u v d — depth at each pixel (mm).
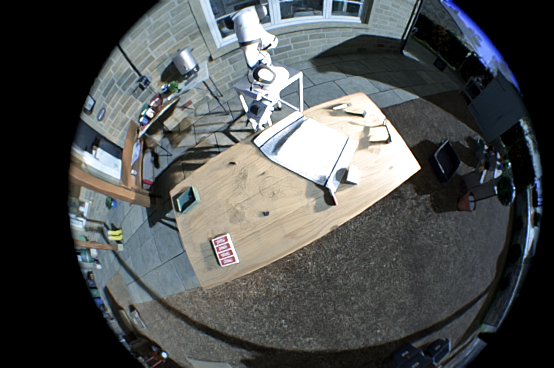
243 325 1200
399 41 1903
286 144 785
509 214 1370
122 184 768
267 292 1315
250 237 707
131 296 1017
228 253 671
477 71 1447
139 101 890
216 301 1256
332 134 821
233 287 1308
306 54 1919
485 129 1766
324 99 1800
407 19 1151
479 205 1483
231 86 1868
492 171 1650
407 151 812
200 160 1619
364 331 1180
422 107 1863
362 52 2180
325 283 1338
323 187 760
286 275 1355
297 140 809
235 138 1674
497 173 963
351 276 1354
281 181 767
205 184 764
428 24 1826
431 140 1707
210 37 909
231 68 1564
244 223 721
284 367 1027
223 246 678
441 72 2373
